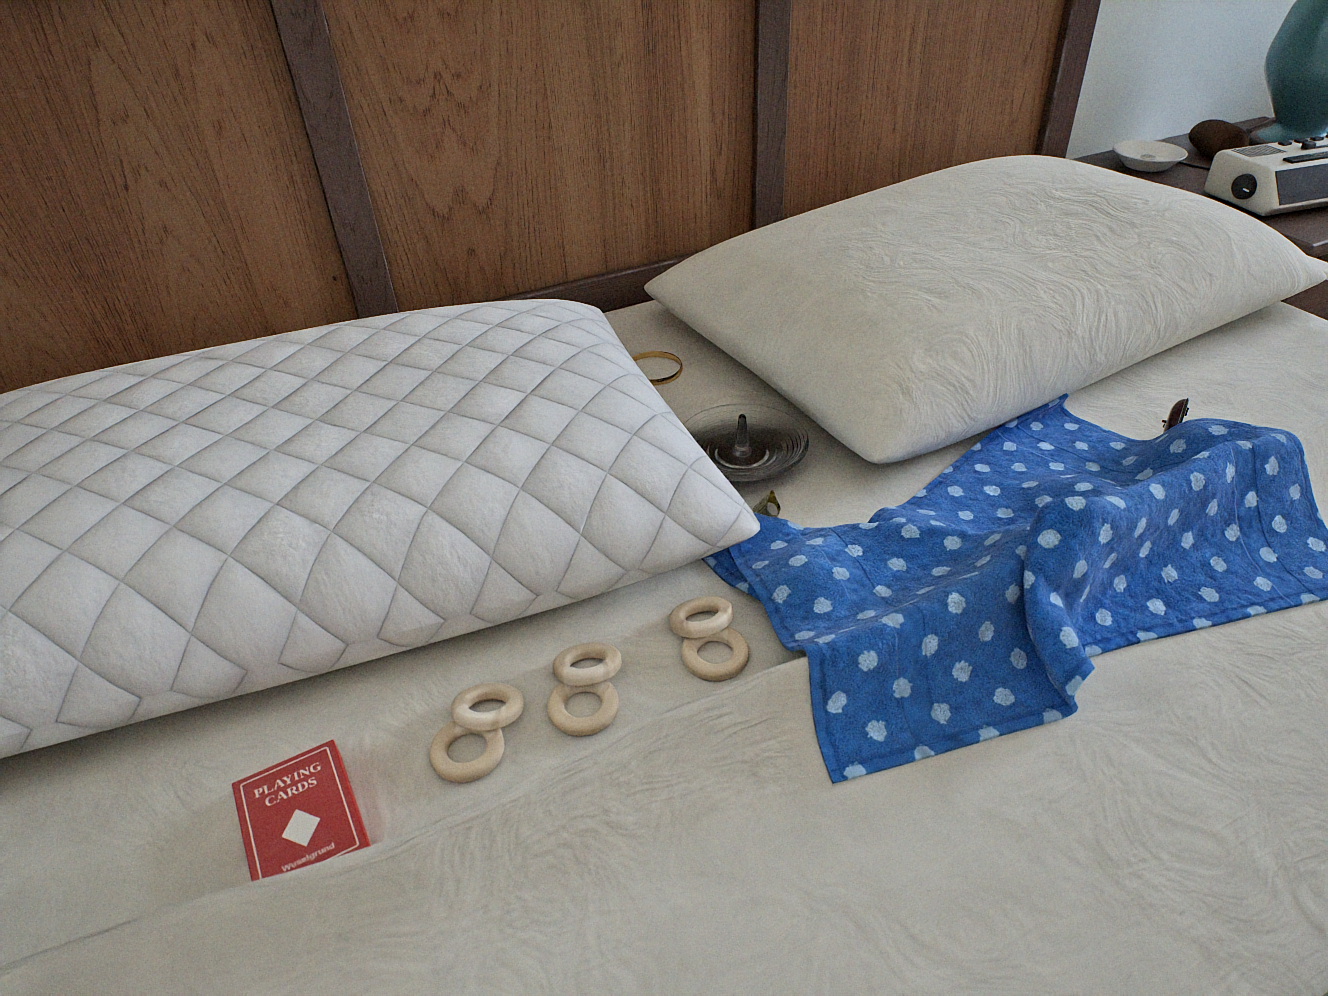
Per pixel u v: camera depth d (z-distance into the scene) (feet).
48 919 1.640
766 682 1.801
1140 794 1.753
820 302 2.744
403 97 2.898
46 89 2.458
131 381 2.399
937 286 2.708
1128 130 4.810
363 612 1.929
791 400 2.778
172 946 1.452
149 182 2.701
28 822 1.807
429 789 1.844
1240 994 1.448
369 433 2.162
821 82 3.570
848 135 3.770
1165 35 4.545
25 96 2.444
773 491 2.503
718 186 3.622
